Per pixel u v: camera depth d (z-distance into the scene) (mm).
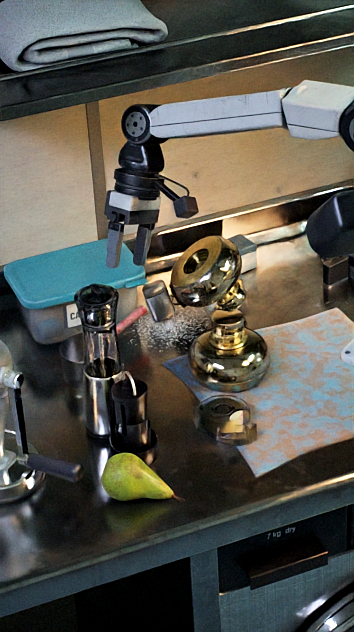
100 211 2356
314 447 1987
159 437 2026
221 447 2001
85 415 2024
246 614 2093
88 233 2369
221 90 2338
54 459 1906
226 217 2432
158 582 2112
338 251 1369
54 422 2068
